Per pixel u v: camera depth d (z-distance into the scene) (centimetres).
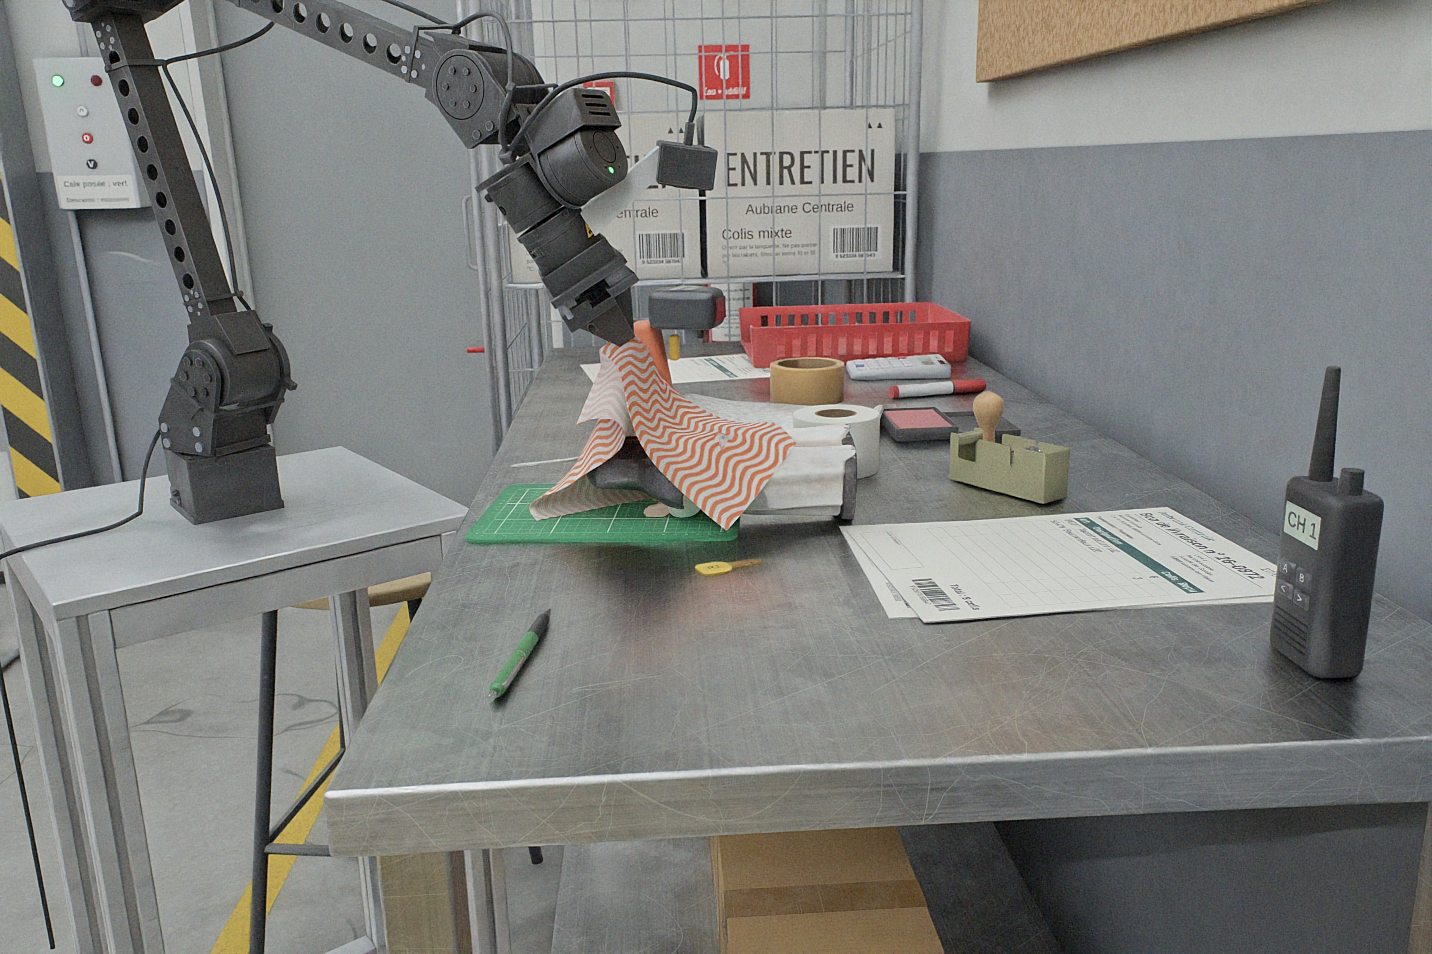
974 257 190.8
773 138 209.8
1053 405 146.9
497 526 102.3
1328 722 64.7
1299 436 97.5
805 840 137.8
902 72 239.1
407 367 369.1
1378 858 89.5
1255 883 108.1
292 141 349.3
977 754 62.0
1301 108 96.0
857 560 92.1
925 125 221.3
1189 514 101.7
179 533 113.3
